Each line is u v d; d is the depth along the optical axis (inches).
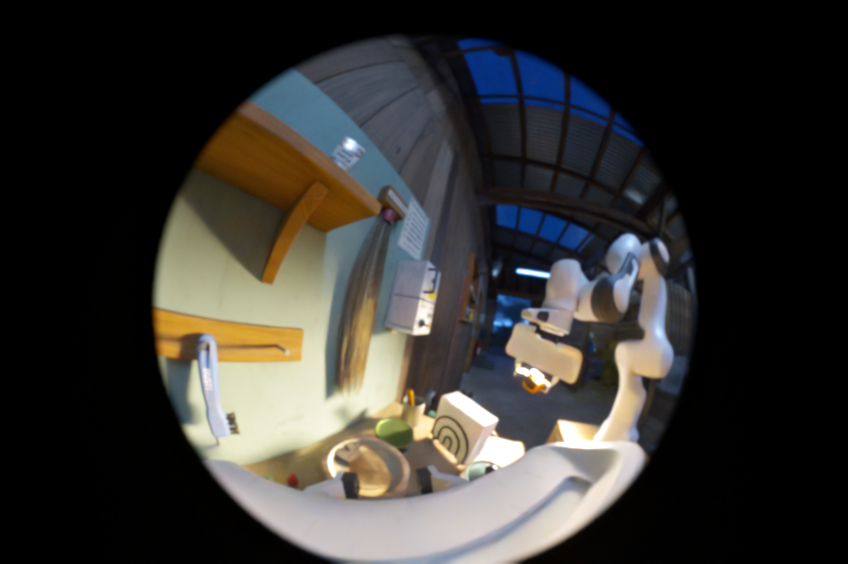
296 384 8.21
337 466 4.28
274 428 5.62
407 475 4.83
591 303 7.87
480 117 43.52
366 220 12.53
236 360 3.96
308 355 9.35
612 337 127.08
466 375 136.62
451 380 69.01
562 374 8.88
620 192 26.69
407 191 16.84
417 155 17.46
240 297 4.61
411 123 13.55
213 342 2.52
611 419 6.10
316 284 9.54
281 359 6.83
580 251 106.99
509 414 68.77
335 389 11.52
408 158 15.94
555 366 9.64
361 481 3.88
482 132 55.24
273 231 5.77
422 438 14.35
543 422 55.72
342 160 5.87
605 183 32.50
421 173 19.67
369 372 16.16
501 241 185.86
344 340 11.70
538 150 48.34
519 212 115.42
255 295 5.52
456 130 30.13
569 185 56.66
